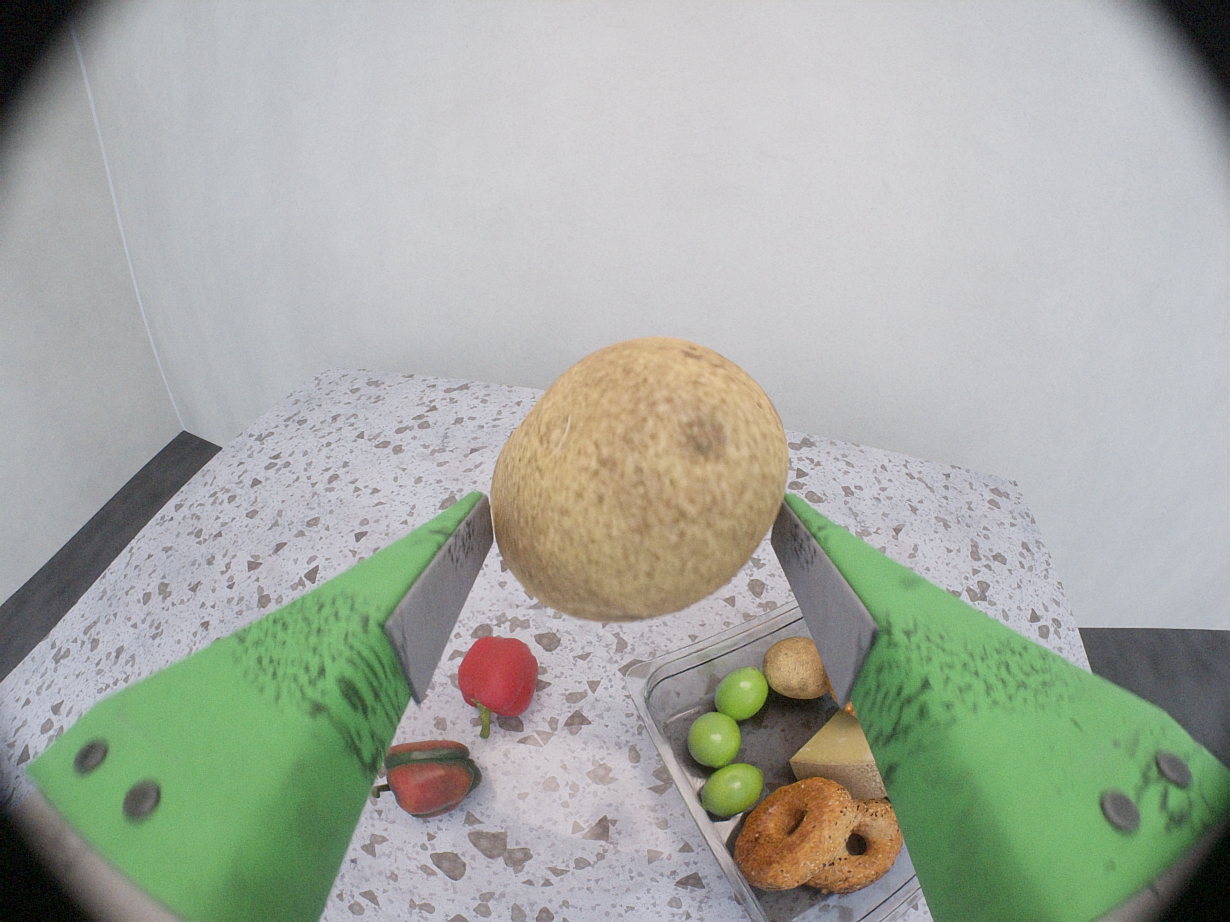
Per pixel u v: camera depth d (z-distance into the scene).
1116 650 0.914
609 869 0.272
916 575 0.060
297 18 0.559
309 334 1.283
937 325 0.770
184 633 0.389
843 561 0.067
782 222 0.766
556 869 0.269
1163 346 0.476
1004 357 0.737
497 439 0.789
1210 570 0.641
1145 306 0.464
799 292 0.842
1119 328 0.534
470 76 0.695
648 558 0.068
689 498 0.066
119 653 0.315
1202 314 0.371
